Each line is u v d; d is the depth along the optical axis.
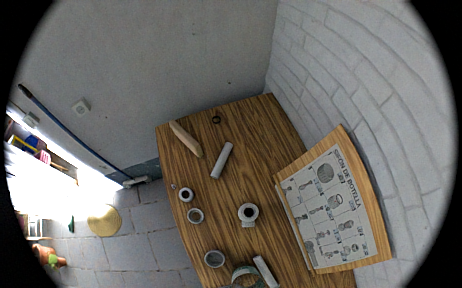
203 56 0.625
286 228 0.557
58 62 0.279
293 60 0.580
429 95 0.123
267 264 0.486
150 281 0.981
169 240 1.234
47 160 1.043
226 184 0.647
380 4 0.135
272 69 0.776
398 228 0.223
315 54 0.446
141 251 1.141
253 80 0.862
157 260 1.116
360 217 0.340
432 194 0.128
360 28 0.225
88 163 0.860
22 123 0.294
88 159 0.827
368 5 0.165
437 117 0.113
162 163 0.684
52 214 1.011
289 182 0.584
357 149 0.403
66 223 1.102
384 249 0.234
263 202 0.611
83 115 0.520
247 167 0.679
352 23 0.238
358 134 0.385
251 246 0.528
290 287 0.420
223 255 0.479
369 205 0.321
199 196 0.623
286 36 0.541
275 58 0.702
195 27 0.489
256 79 0.863
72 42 0.267
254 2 0.450
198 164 0.685
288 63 0.621
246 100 0.840
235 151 0.712
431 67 0.098
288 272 0.460
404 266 0.160
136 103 0.688
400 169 0.231
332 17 0.287
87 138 0.683
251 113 0.802
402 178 0.225
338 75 0.390
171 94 0.742
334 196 0.431
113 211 1.301
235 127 0.766
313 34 0.402
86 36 0.290
